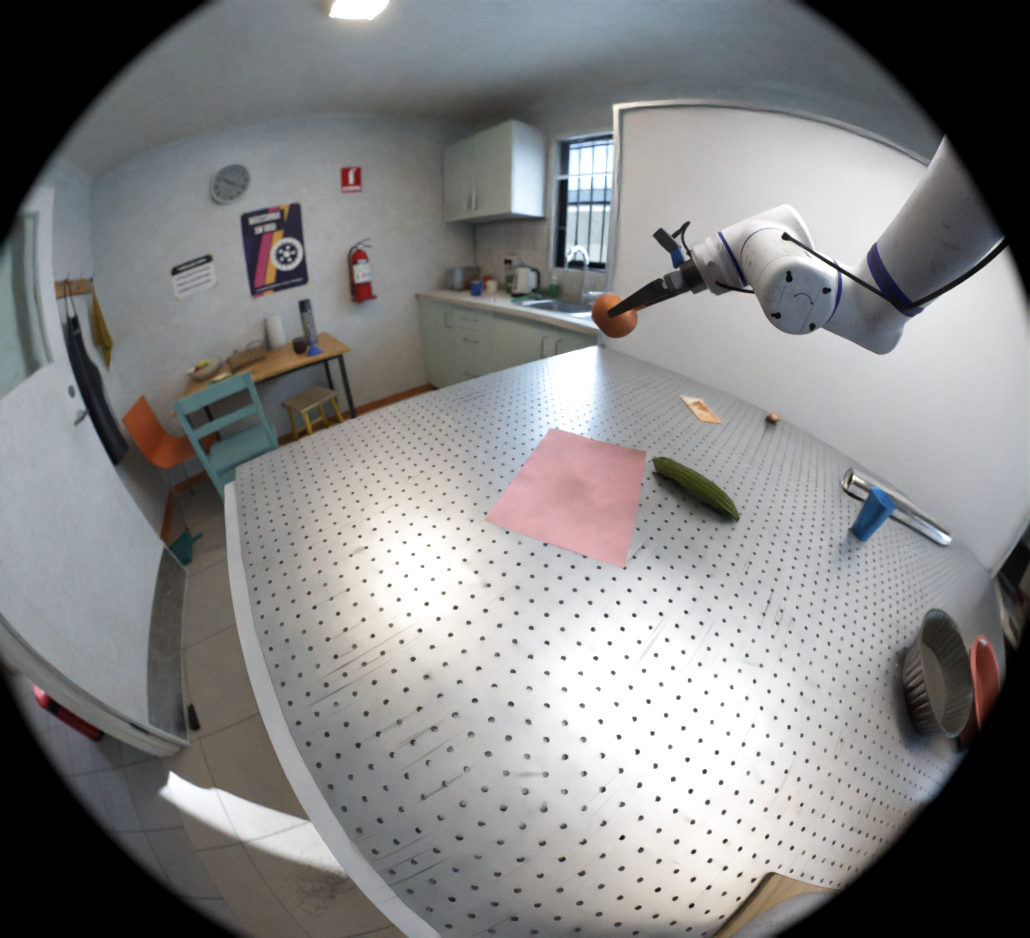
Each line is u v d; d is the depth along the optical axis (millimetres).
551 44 642
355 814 151
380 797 171
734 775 163
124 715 282
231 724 647
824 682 209
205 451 1285
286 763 177
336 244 1748
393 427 682
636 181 796
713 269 370
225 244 1234
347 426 687
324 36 363
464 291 2310
